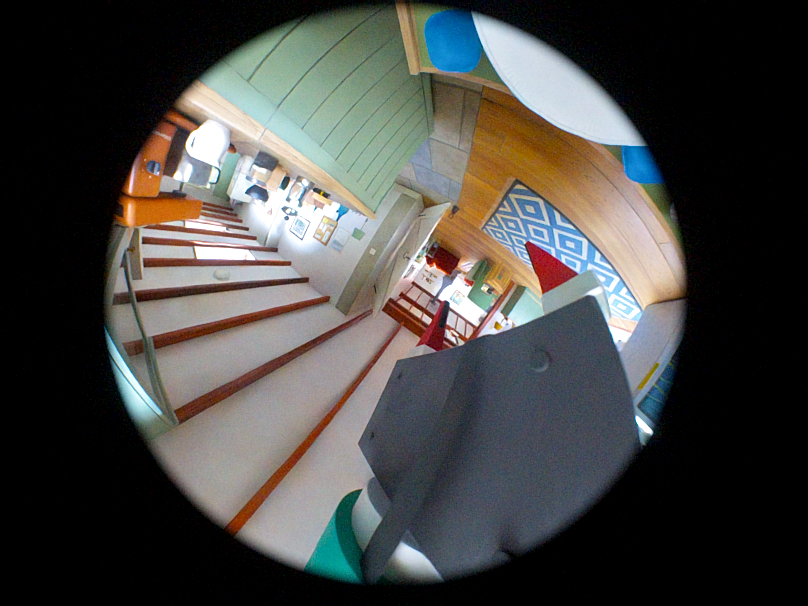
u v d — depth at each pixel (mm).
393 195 2319
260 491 294
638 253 309
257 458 463
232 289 1424
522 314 2726
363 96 279
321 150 347
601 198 353
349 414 1207
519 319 2754
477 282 3204
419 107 464
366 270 2583
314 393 1200
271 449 567
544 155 449
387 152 586
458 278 8187
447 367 68
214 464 272
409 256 2185
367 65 190
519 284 2920
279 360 1159
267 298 1821
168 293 645
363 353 2178
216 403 538
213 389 588
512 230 1431
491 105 386
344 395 1284
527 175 664
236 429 516
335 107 259
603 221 427
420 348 126
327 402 1197
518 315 2755
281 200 2555
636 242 293
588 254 710
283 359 1202
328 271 2784
